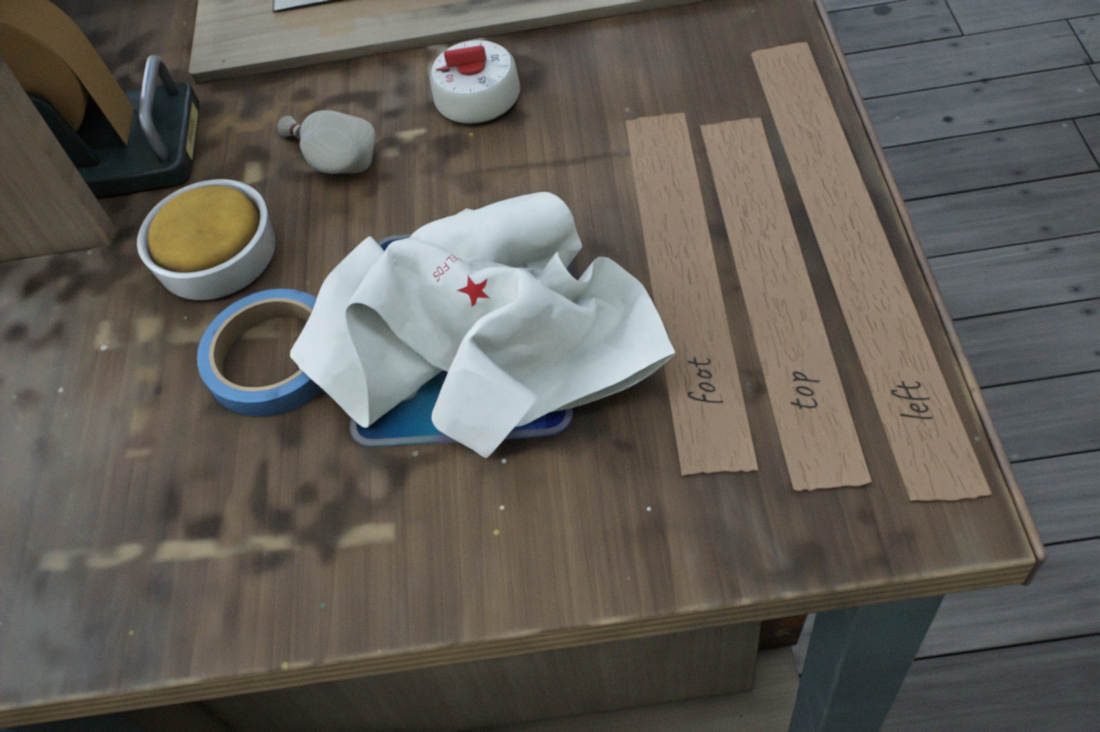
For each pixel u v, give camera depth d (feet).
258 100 3.062
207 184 2.724
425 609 2.121
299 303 2.526
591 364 2.359
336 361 2.365
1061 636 4.880
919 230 6.307
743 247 2.549
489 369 2.148
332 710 4.002
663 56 2.971
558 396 2.325
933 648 4.916
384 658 2.089
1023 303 5.929
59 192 2.630
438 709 4.118
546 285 2.358
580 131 2.840
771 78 2.868
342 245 2.705
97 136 2.942
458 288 2.211
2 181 2.582
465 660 2.143
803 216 2.585
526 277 2.180
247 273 2.619
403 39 3.084
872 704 2.913
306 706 3.936
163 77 2.949
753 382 2.333
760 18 3.015
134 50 3.262
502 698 4.091
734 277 2.503
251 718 3.981
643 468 2.244
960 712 4.742
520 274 2.187
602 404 2.346
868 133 2.726
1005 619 4.953
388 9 3.169
